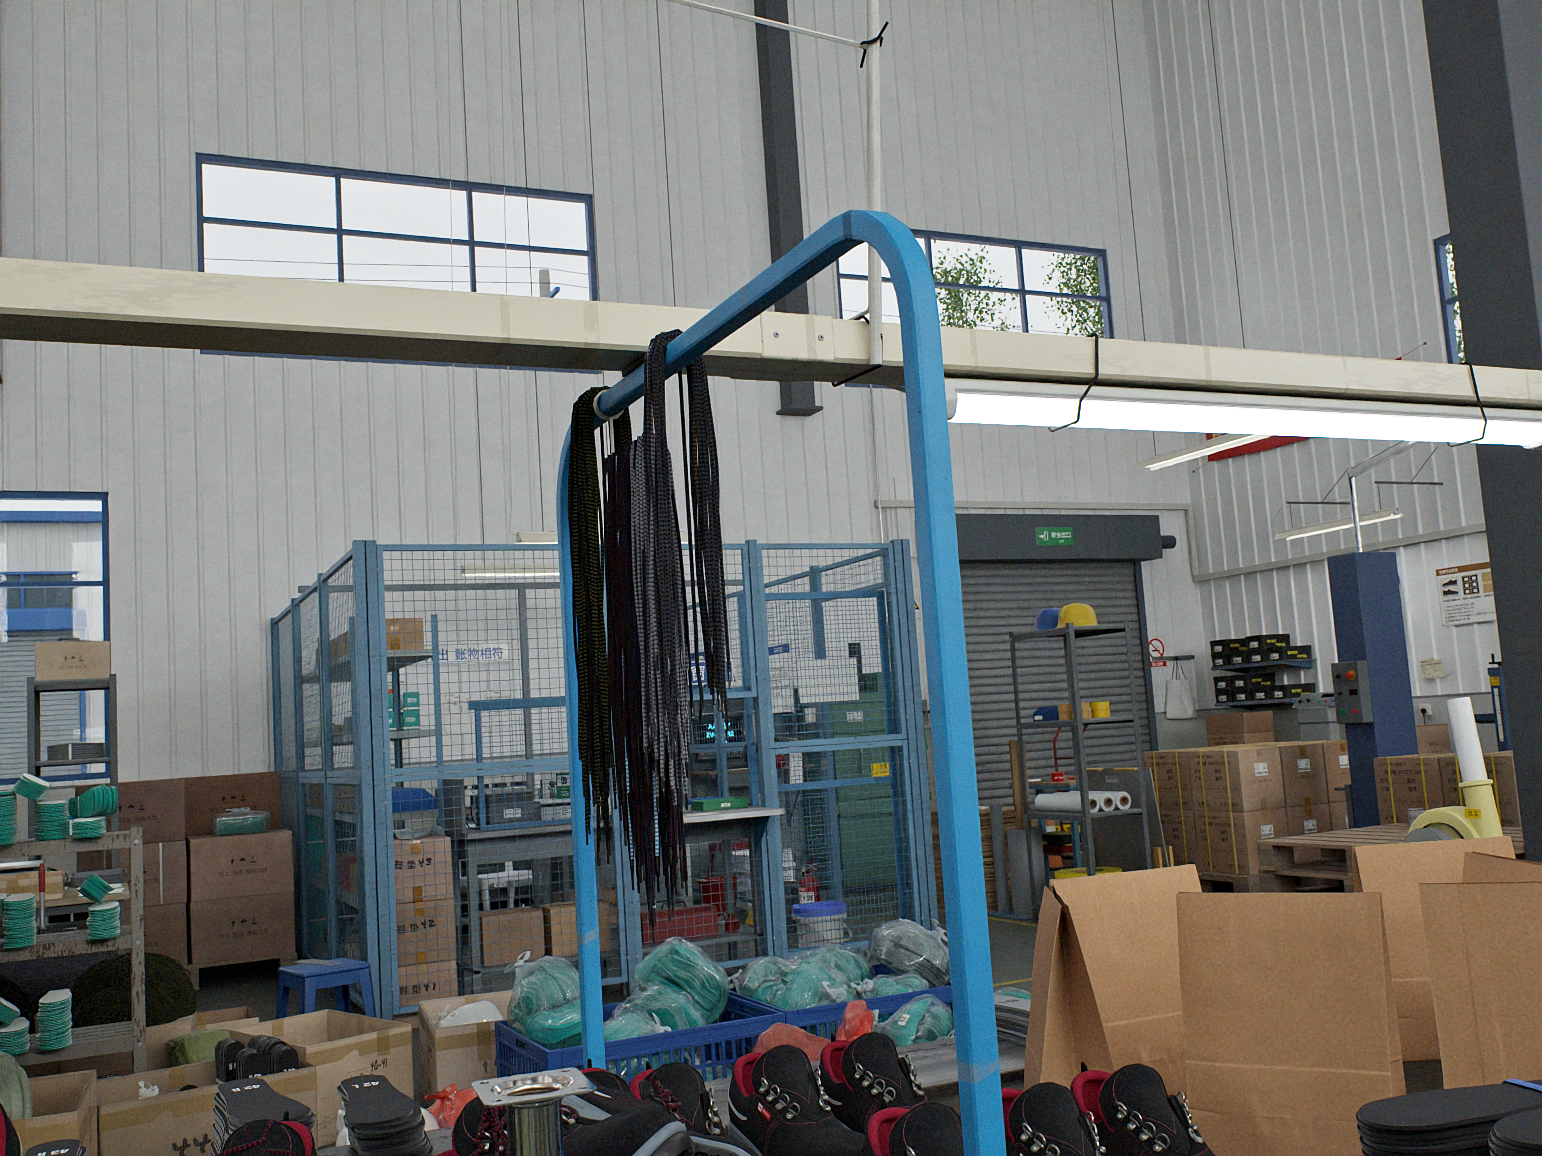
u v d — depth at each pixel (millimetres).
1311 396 2107
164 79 10245
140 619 9712
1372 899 1581
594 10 11768
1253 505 13042
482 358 1612
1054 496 13132
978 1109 1032
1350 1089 1544
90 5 10095
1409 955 2032
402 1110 1751
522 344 1567
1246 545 13128
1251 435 8709
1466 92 5902
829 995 4716
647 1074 1694
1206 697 13593
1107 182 13881
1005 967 7255
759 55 12310
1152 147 14187
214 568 9971
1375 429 2138
